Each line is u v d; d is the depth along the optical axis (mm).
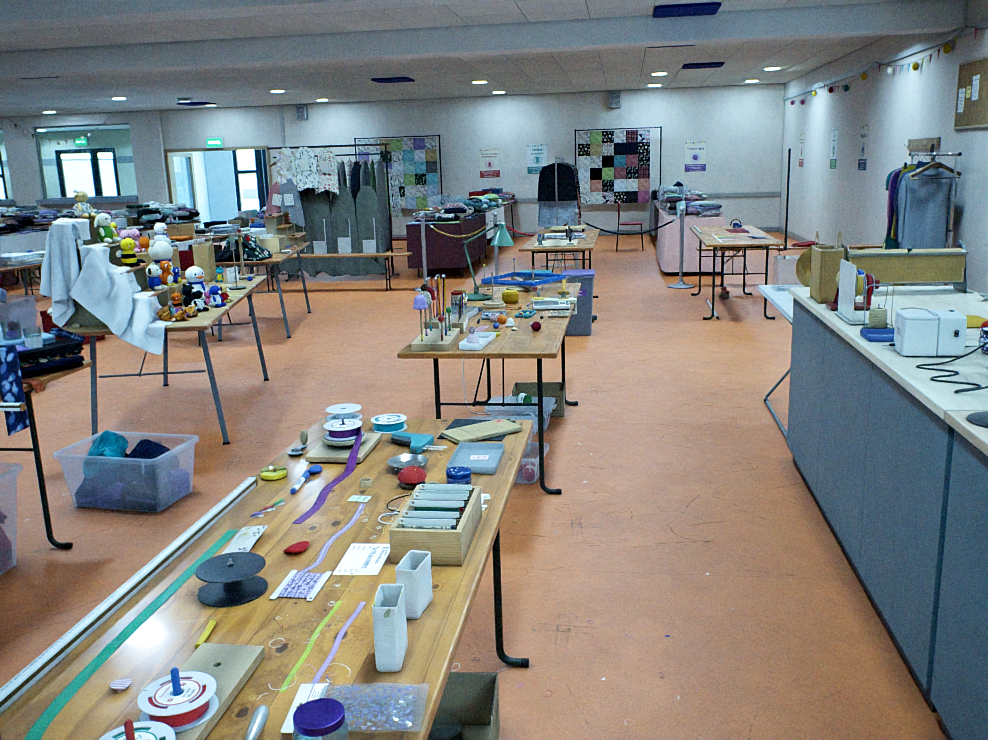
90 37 8789
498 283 5492
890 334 3210
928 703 2539
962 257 4054
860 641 2881
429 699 1353
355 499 2173
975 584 2125
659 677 2718
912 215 8245
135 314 4695
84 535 3932
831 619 3023
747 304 9409
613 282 11408
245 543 1904
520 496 4223
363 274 12370
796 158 16196
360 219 12203
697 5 7942
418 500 1911
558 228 9993
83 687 1414
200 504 4254
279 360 7401
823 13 8326
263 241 8558
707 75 15170
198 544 1943
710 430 5142
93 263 4653
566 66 12967
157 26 8260
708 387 6096
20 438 5426
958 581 2233
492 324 4466
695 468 4525
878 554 2935
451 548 1790
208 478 4611
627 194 17973
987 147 7674
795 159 16291
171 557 1859
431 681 1400
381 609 1402
